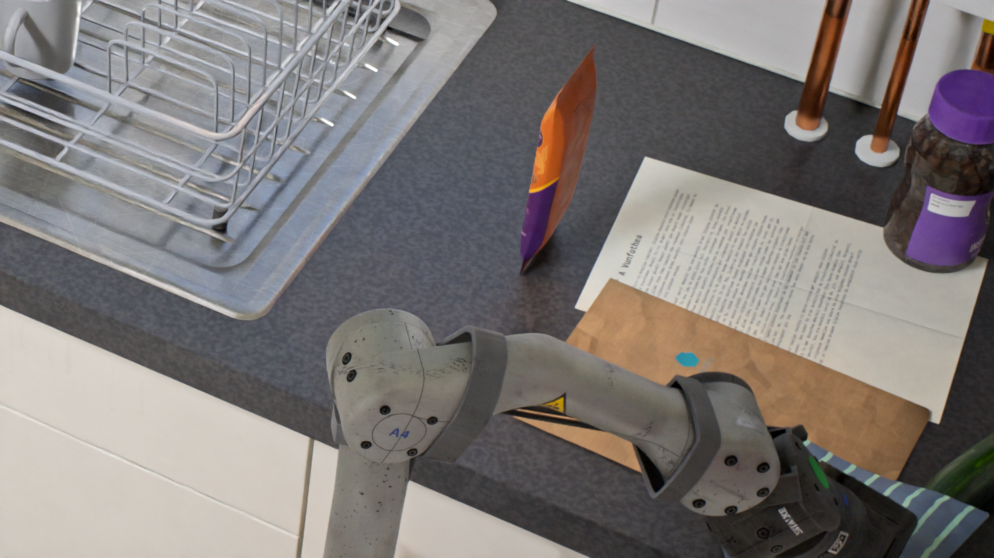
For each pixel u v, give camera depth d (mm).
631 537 1959
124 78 2353
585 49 2399
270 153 2229
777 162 2287
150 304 2133
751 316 2140
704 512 1637
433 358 1551
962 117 2083
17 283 2156
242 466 2178
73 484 2312
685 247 2201
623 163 2280
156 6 2275
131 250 2177
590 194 2249
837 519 1666
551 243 2200
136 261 2166
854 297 2160
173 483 2239
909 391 2080
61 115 2277
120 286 2148
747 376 2086
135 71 2330
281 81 2160
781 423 2048
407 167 2269
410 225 2213
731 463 1605
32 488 2347
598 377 1581
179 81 2356
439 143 2294
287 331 2114
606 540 1973
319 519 2167
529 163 2277
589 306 2144
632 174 2270
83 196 2236
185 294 2140
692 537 1960
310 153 2286
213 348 2097
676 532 1963
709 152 2294
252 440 2153
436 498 2078
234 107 2330
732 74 2377
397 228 2210
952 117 2090
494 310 2138
